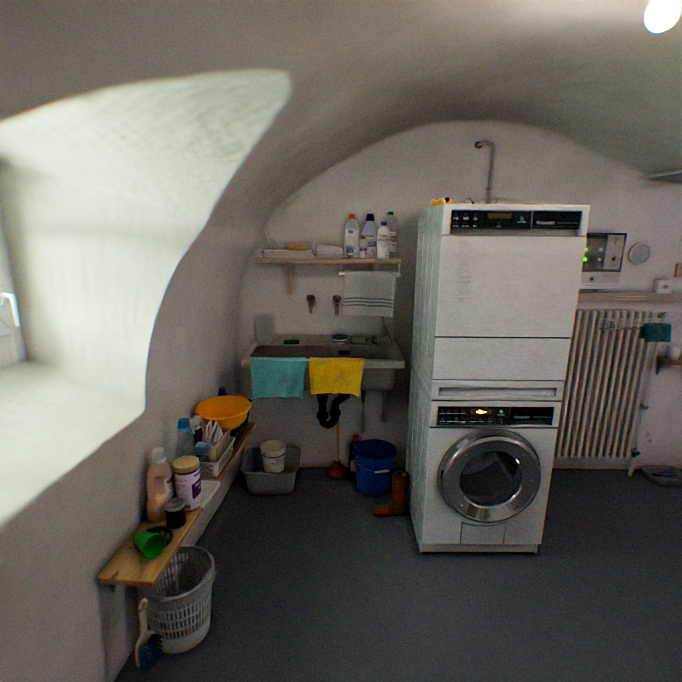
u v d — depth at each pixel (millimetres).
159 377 1876
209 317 2351
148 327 1750
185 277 1891
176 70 795
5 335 1680
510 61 1615
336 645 1775
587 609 1955
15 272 1700
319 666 1689
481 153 2589
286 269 124
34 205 1656
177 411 2080
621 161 2576
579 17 1291
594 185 2639
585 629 1857
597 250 2610
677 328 2868
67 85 665
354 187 2631
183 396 2137
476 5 1141
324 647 1766
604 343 2737
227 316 2643
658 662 1718
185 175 1590
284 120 1379
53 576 1301
